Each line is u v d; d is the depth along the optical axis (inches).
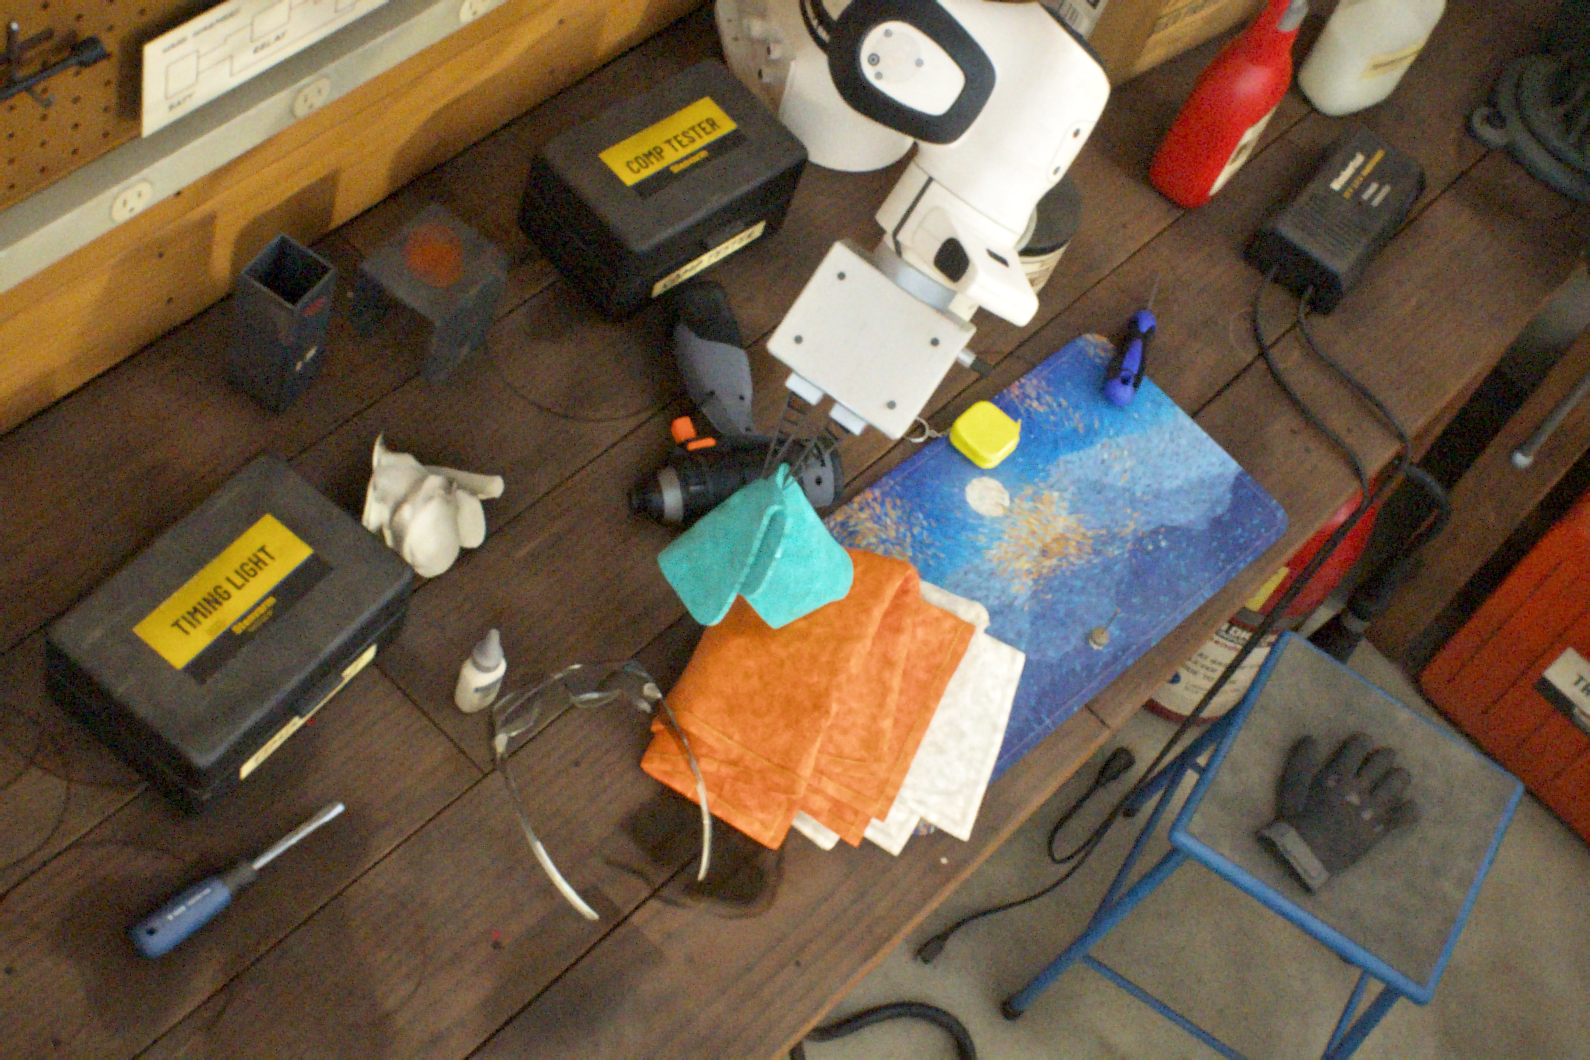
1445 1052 116.48
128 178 64.42
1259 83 83.68
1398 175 89.12
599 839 69.22
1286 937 117.58
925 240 63.75
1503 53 97.96
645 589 74.00
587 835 69.19
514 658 71.58
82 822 65.45
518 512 74.28
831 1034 107.20
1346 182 88.19
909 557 77.02
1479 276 90.69
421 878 67.19
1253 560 80.70
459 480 74.11
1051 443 80.94
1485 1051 117.08
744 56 86.20
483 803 68.87
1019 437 80.72
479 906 67.20
